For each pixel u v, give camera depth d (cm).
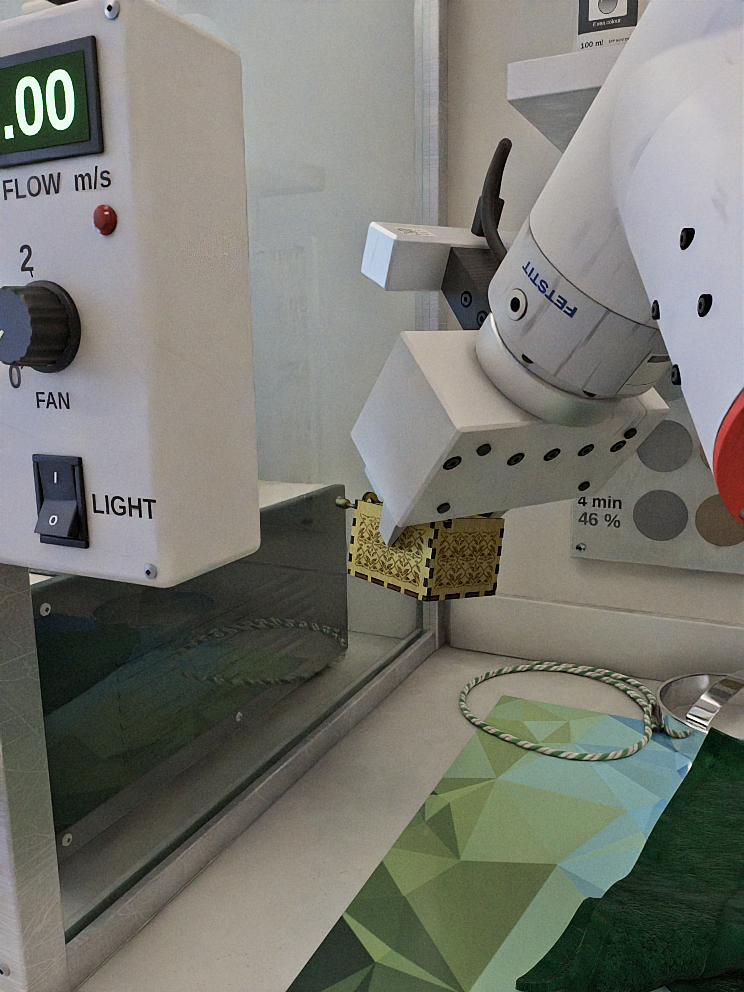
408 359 32.2
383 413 34.3
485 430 30.6
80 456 27.6
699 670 68.7
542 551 74.7
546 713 64.4
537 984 35.8
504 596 75.7
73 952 37.0
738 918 37.8
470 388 31.6
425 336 32.7
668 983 36.7
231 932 40.8
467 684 69.1
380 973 37.9
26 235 26.9
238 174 28.8
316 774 55.8
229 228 28.6
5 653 32.1
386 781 54.8
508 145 36.3
